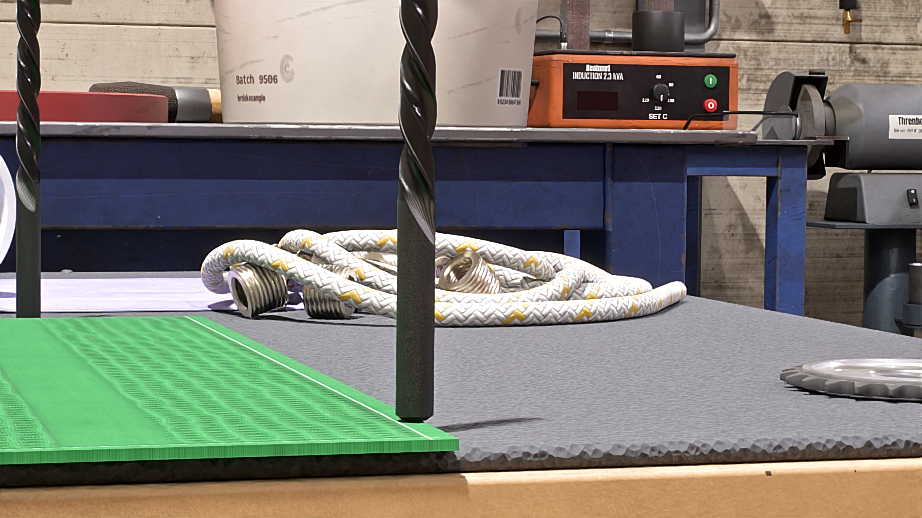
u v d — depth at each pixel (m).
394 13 1.266
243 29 1.302
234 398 0.551
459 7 1.279
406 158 0.508
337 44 1.269
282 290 0.826
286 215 1.202
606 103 3.547
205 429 0.492
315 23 1.271
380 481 0.479
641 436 0.509
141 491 0.464
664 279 1.267
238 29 1.306
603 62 3.543
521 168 1.239
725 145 3.401
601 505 0.493
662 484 0.497
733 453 0.507
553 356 0.697
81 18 3.634
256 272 0.823
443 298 0.845
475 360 0.682
